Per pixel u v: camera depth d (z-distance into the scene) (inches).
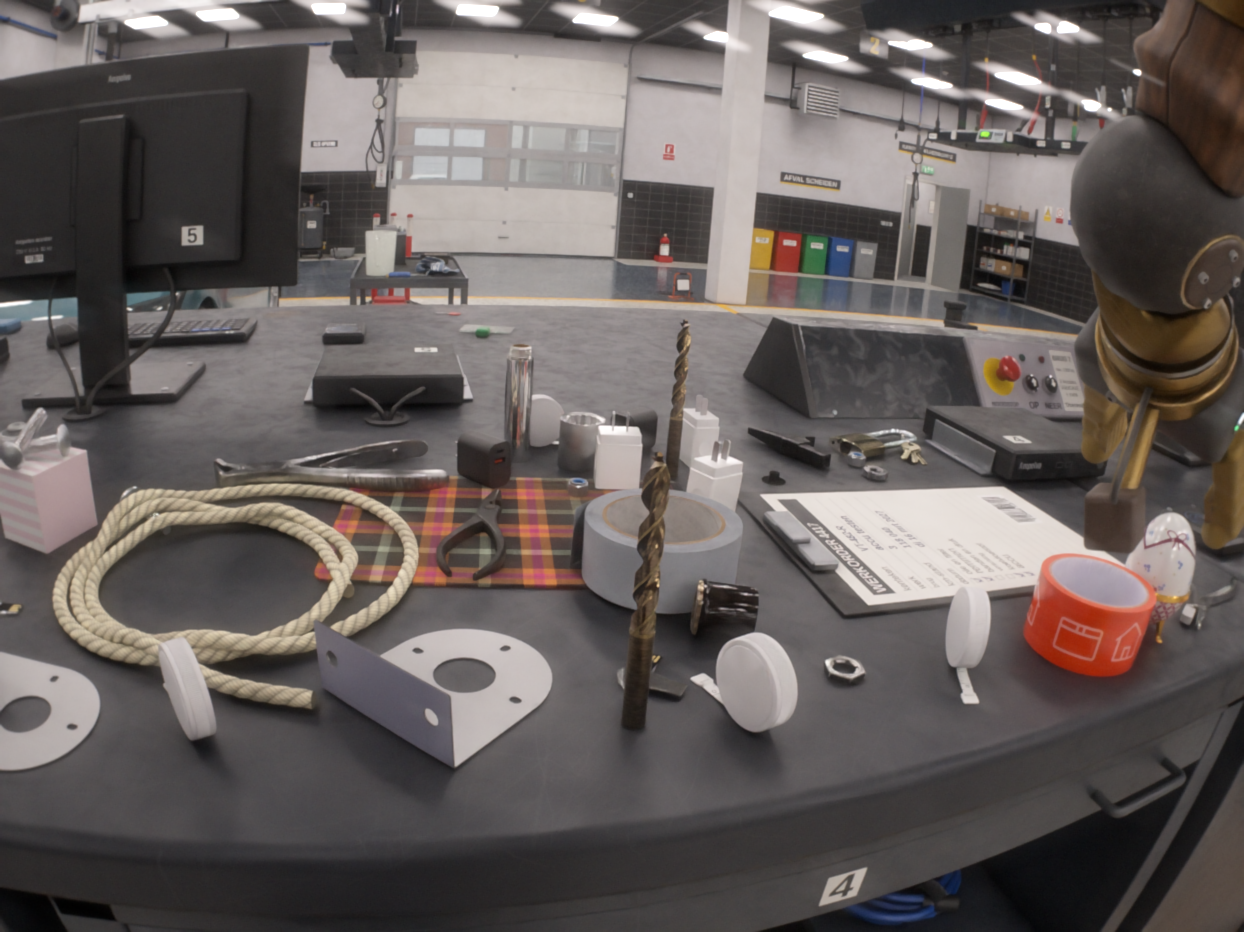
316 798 13.07
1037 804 18.96
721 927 16.58
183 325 49.41
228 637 16.29
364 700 15.43
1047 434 35.63
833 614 21.42
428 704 14.25
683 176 538.06
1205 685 18.23
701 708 17.07
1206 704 18.68
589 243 533.98
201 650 16.22
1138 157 8.18
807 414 40.44
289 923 13.17
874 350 42.88
